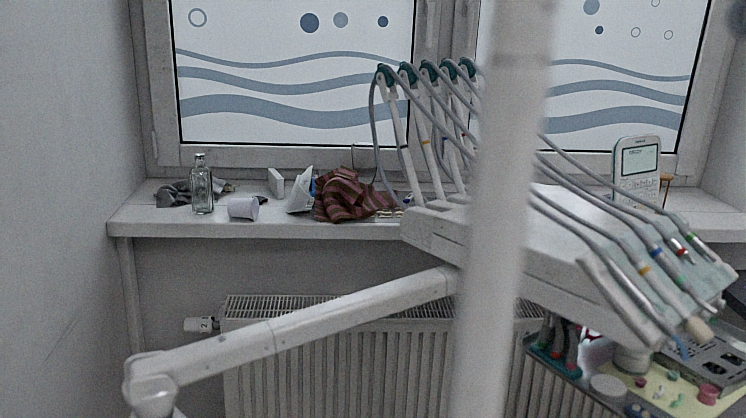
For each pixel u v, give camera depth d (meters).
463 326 0.429
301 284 1.763
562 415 1.786
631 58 1.815
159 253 1.697
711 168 1.929
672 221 1.123
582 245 1.030
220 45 1.720
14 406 1.093
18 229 1.099
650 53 1.813
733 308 1.681
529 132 0.370
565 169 1.905
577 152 1.899
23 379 1.124
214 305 1.769
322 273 1.755
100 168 1.483
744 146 1.776
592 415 1.794
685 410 1.039
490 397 0.441
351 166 1.853
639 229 1.040
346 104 1.807
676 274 1.004
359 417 1.747
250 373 1.663
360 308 1.080
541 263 1.004
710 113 1.893
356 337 1.638
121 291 1.643
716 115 1.897
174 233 1.539
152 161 1.828
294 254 1.727
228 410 1.698
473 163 0.394
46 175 1.203
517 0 0.341
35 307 1.166
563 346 1.174
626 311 0.907
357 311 1.078
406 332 1.643
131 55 1.699
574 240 1.050
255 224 1.547
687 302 0.973
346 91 1.793
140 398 0.923
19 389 1.110
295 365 1.658
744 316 1.636
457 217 1.153
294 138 1.834
